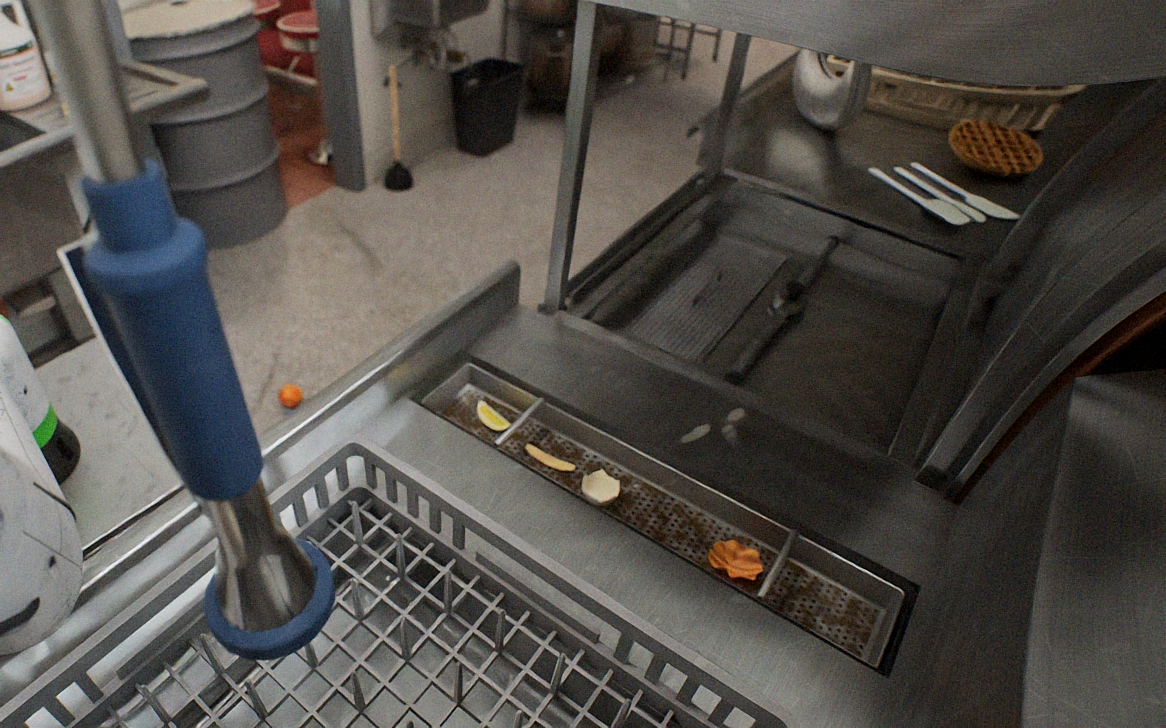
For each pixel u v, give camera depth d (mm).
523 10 3565
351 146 3077
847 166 1441
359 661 642
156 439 304
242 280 2700
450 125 3546
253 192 2820
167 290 211
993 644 478
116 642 588
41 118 1679
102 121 183
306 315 2520
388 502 761
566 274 1039
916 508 770
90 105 180
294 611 328
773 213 1387
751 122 1615
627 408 906
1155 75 525
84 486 936
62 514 364
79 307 2391
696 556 792
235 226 2848
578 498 803
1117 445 544
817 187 1365
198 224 2799
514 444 927
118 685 613
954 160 1473
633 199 3122
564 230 979
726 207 1433
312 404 816
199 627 668
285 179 3353
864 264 1267
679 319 1179
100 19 171
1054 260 901
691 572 722
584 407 909
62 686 557
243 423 264
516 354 993
